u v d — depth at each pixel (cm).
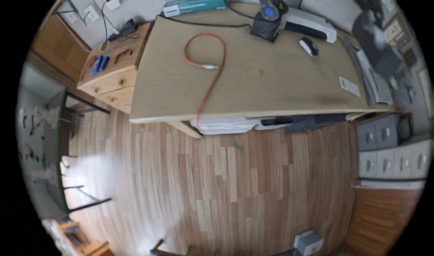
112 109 127.5
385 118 72.3
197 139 122.7
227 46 39.9
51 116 37.1
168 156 118.6
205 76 37.2
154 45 40.3
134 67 45.7
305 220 103.9
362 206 85.1
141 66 38.2
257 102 35.8
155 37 41.3
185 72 37.5
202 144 121.8
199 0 39.2
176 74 37.3
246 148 121.7
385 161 67.0
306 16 38.2
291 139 124.0
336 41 45.1
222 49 39.6
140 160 116.5
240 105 35.5
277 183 114.7
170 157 118.4
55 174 33.2
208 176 115.7
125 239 90.1
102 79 46.2
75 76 82.0
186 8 42.0
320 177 115.1
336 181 113.2
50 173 27.3
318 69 39.4
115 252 78.2
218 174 116.3
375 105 37.9
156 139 121.7
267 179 115.6
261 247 97.4
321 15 46.4
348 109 36.5
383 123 76.0
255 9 46.1
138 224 99.1
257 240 100.0
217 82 36.8
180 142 121.7
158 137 122.2
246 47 40.0
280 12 27.8
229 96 36.0
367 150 103.1
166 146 120.5
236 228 104.0
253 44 40.4
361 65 37.7
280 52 40.1
